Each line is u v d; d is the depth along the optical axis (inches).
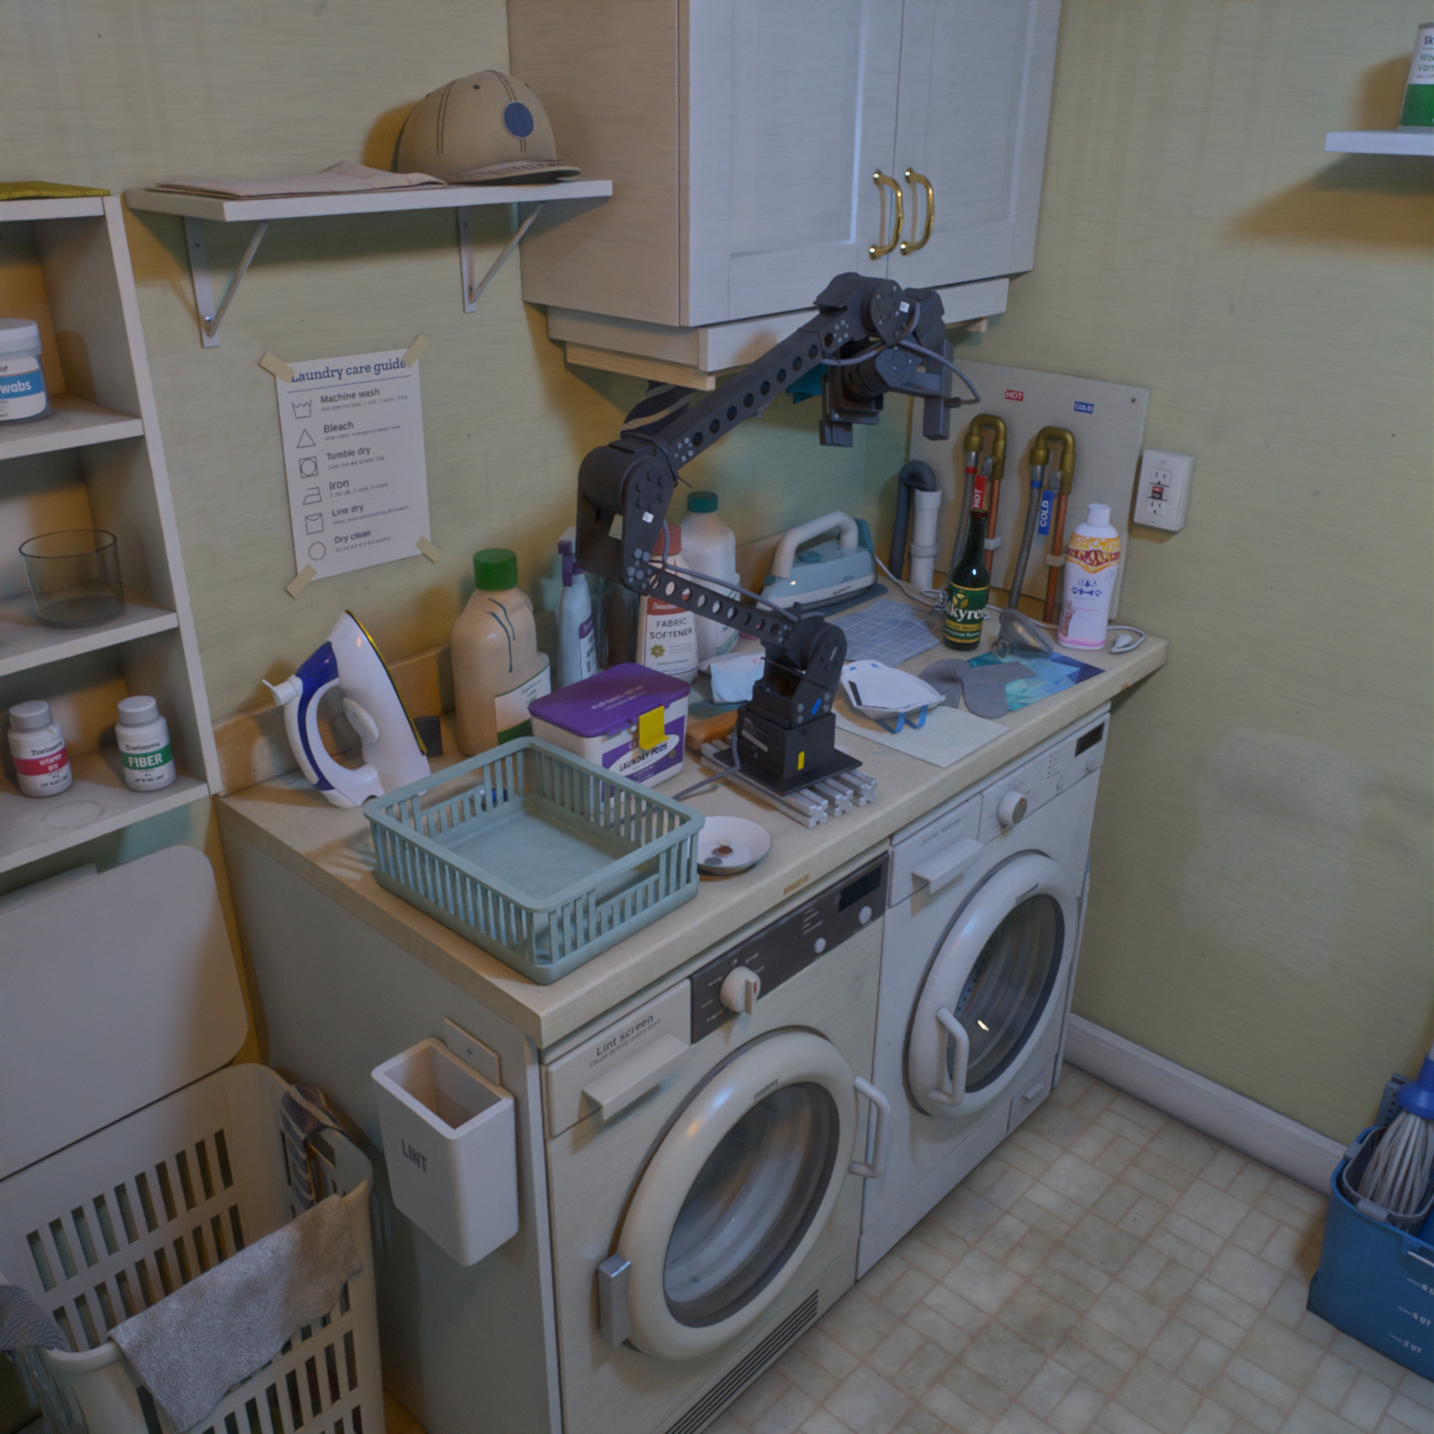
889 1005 74.99
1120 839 94.09
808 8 63.26
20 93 51.18
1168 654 87.00
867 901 69.13
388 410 67.39
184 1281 75.06
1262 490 79.39
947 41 71.71
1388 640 77.11
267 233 60.07
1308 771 82.94
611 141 63.50
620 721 63.61
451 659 74.59
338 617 69.11
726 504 88.99
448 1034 56.62
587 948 53.80
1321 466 76.61
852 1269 82.48
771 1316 76.00
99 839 63.04
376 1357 67.58
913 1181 85.10
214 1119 69.51
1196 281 78.18
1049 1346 80.18
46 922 61.04
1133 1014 98.14
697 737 70.06
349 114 61.21
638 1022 57.46
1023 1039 87.89
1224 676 84.79
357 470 67.13
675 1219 61.63
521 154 59.54
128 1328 54.44
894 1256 86.23
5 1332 54.48
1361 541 76.40
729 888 59.39
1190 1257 86.36
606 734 62.75
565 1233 58.52
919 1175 85.52
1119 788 92.81
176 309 58.10
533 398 74.18
